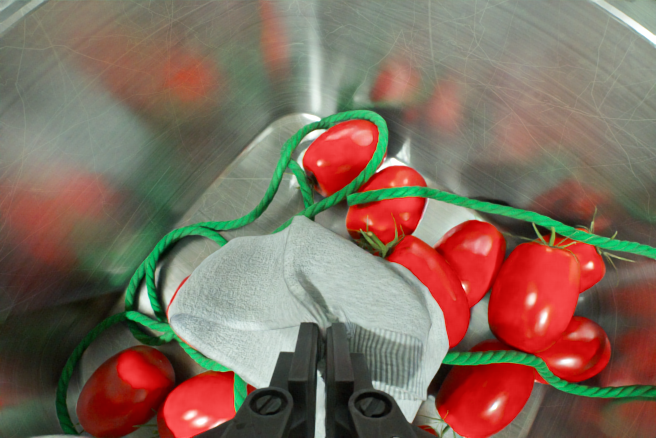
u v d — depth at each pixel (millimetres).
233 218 218
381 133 183
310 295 110
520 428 166
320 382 104
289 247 115
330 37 171
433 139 194
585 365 131
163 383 146
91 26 85
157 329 167
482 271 154
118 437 131
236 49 162
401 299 102
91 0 78
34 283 120
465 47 126
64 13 73
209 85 163
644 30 67
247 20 152
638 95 85
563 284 119
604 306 164
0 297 103
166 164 171
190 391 134
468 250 159
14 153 85
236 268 145
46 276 126
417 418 171
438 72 148
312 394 63
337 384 61
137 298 194
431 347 103
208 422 123
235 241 167
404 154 227
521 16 96
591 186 135
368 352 96
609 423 113
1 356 111
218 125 193
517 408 126
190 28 126
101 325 171
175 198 196
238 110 202
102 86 105
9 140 80
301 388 61
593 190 136
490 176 186
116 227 159
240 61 172
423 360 96
